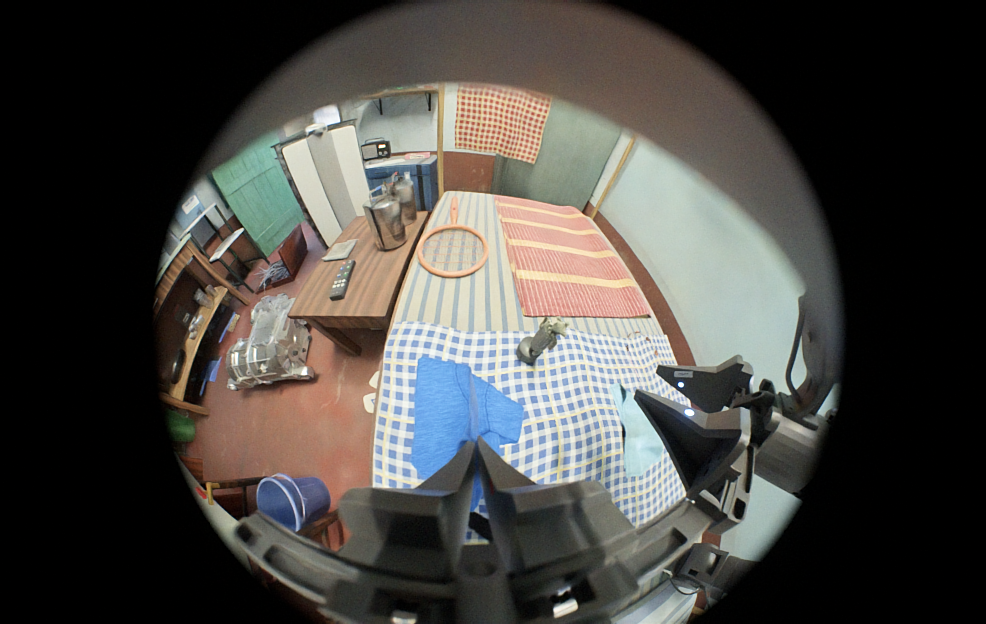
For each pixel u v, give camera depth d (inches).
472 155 46.98
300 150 10.48
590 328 15.50
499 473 2.35
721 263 11.08
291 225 40.97
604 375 13.29
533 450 9.78
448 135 39.47
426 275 15.11
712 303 12.82
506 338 13.36
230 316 21.46
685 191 13.14
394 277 18.97
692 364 15.33
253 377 14.64
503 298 15.28
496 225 21.48
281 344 18.33
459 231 19.42
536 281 16.65
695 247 14.06
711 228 11.32
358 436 22.14
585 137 21.52
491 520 2.16
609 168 25.95
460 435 9.03
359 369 27.53
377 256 20.27
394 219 18.03
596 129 19.67
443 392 10.36
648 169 17.58
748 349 8.54
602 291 18.27
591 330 15.40
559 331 8.34
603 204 30.29
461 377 11.13
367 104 22.92
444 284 14.92
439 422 9.09
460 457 2.84
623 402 12.28
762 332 7.06
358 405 24.56
